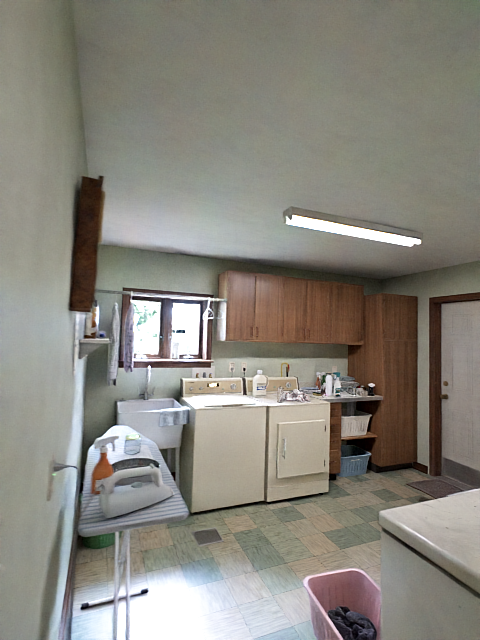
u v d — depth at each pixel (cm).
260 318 371.6
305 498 328.3
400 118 136.5
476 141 150.2
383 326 401.5
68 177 104.2
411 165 172.1
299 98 127.0
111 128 149.2
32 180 56.7
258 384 355.5
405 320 413.9
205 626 179.3
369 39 101.4
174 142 158.4
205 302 391.8
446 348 398.4
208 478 294.6
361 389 394.1
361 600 188.0
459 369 382.5
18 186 48.3
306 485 327.4
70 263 123.9
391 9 92.0
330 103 129.2
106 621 180.5
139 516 122.3
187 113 137.6
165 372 361.6
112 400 340.5
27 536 69.9
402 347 410.2
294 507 310.0
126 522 118.1
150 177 194.3
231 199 221.5
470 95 122.7
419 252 334.9
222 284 373.4
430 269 409.1
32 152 55.6
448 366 395.0
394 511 133.3
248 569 224.7
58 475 123.3
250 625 180.9
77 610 187.0
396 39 101.1
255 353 402.7
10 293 47.3
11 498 54.4
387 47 103.9
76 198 132.7
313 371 432.5
